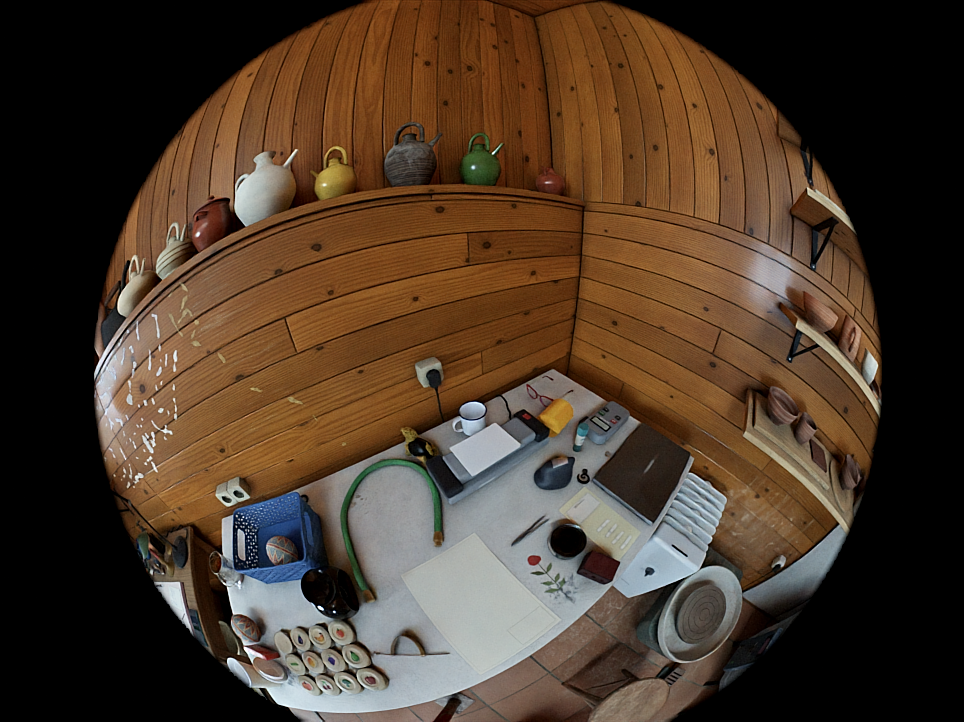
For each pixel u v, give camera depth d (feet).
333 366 1.763
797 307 0.853
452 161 1.901
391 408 2.293
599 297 2.964
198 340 0.890
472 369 2.705
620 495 1.761
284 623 0.674
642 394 2.902
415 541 1.593
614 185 2.049
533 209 2.173
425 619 1.059
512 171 2.308
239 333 1.143
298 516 1.607
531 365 3.308
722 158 0.845
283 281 1.239
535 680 1.393
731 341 1.674
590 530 1.599
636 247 2.243
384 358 2.028
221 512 1.283
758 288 1.218
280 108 0.559
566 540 1.485
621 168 1.851
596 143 1.869
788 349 1.062
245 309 1.116
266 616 0.636
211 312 0.915
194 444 1.001
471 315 2.373
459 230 1.875
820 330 0.495
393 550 1.509
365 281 1.636
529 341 3.062
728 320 1.641
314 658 0.492
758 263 1.117
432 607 1.144
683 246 1.772
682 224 1.662
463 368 2.622
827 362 0.581
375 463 2.162
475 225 1.932
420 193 1.491
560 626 0.984
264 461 1.593
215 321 0.964
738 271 1.355
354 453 2.233
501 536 1.640
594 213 2.461
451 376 2.573
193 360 0.892
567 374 4.000
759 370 1.437
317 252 1.309
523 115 1.893
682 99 0.658
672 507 2.053
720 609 0.953
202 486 1.086
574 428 2.556
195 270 0.687
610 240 2.474
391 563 1.413
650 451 2.097
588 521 1.669
